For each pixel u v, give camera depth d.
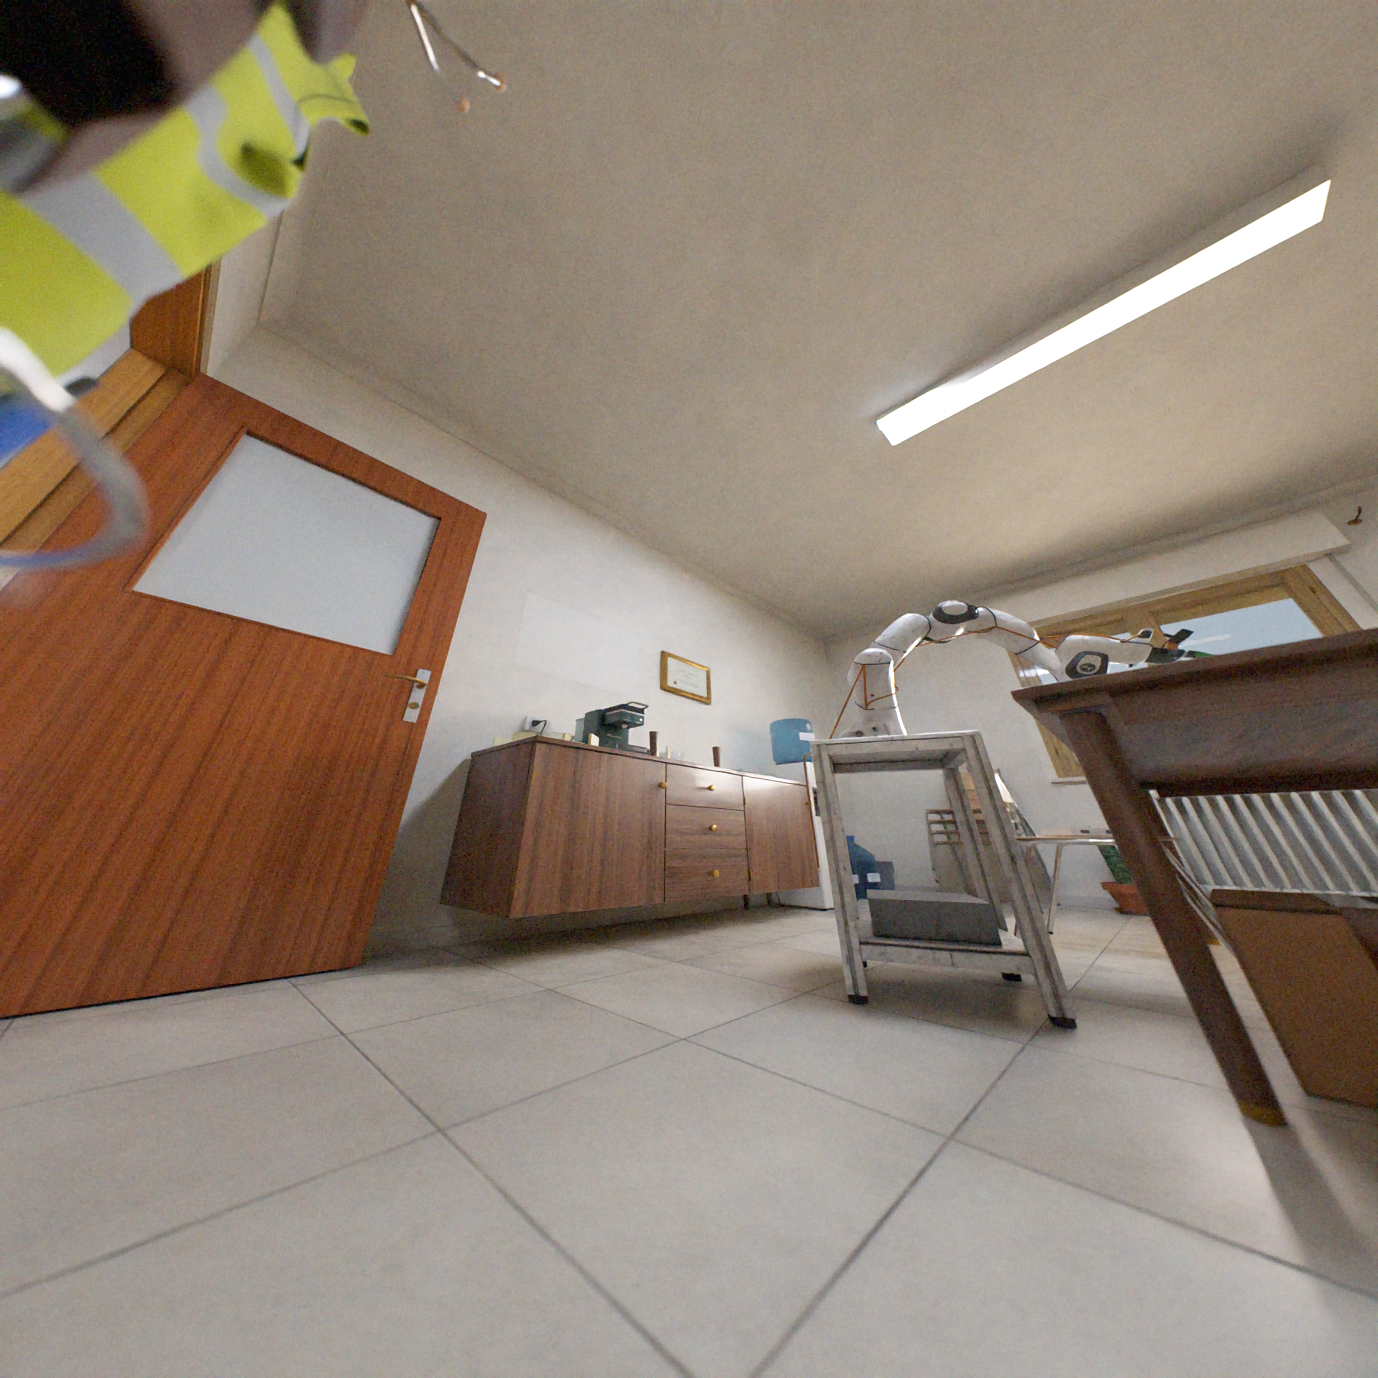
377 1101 0.594
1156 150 1.338
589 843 1.454
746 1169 0.476
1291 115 1.272
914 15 1.125
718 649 3.206
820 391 2.058
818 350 1.888
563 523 2.563
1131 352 1.882
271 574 1.390
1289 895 0.861
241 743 1.198
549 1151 0.501
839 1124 0.555
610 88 1.239
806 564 3.323
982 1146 0.517
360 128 0.512
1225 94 1.237
